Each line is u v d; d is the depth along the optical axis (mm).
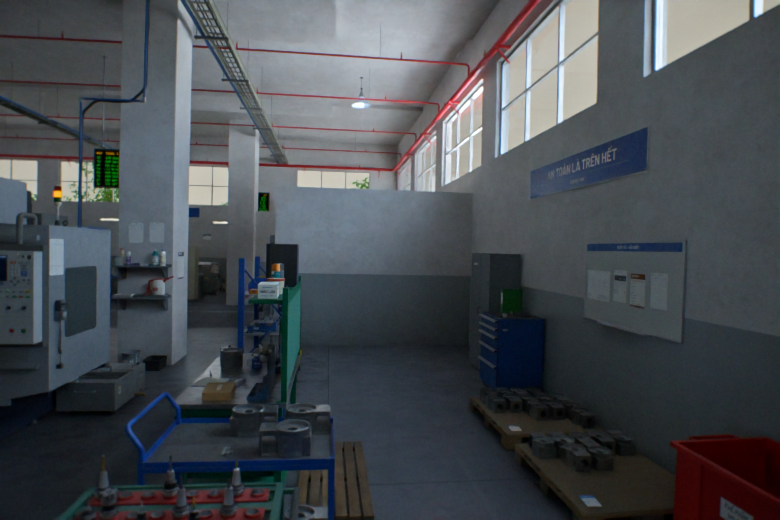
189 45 7980
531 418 5000
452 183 11199
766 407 3042
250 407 2806
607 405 4823
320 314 9289
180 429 2733
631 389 4445
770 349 3027
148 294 7232
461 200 9569
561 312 5837
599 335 5001
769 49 3060
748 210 3215
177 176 7547
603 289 4915
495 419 4952
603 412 4890
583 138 5395
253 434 2660
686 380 3754
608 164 4873
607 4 4938
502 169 7949
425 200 9482
